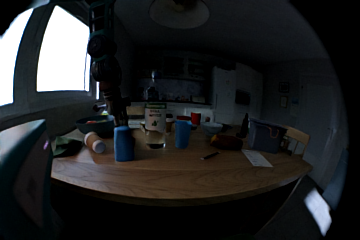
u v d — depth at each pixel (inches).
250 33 40.11
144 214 33.84
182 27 20.12
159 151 16.26
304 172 8.17
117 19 42.02
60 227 15.97
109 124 20.29
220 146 16.86
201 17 15.36
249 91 91.89
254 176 10.00
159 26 57.71
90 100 39.28
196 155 15.30
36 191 1.99
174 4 14.11
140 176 10.81
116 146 12.74
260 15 18.78
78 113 34.37
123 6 31.86
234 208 33.49
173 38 76.38
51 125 22.06
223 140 16.74
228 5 23.34
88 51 8.69
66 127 28.67
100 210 32.57
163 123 15.80
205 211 34.52
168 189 9.25
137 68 107.09
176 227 29.14
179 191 9.01
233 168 11.96
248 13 22.53
